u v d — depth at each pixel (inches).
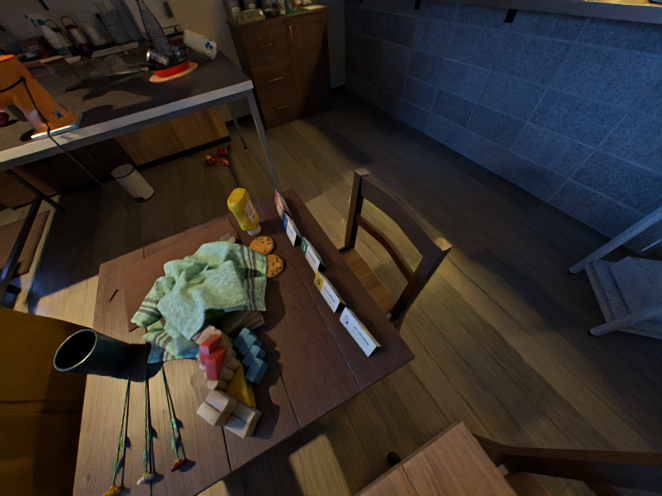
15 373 21.07
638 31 40.08
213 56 52.21
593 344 42.38
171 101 40.24
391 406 39.92
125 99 43.36
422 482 14.49
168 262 25.37
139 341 21.88
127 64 59.60
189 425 17.51
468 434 15.61
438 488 14.27
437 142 85.68
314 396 17.81
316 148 91.68
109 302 24.82
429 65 76.40
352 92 119.76
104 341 18.57
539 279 50.66
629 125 45.27
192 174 89.58
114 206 82.36
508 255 54.92
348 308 21.72
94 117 39.41
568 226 58.05
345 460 36.41
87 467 16.63
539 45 51.59
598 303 46.47
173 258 27.46
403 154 83.38
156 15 70.48
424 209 66.41
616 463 14.13
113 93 46.28
